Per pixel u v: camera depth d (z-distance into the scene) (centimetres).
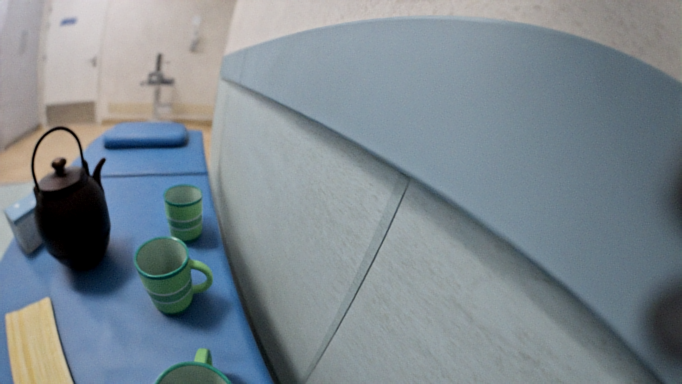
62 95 165.3
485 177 13.3
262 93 50.3
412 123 18.0
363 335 27.4
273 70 44.3
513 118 11.3
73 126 198.6
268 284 58.5
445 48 14.4
